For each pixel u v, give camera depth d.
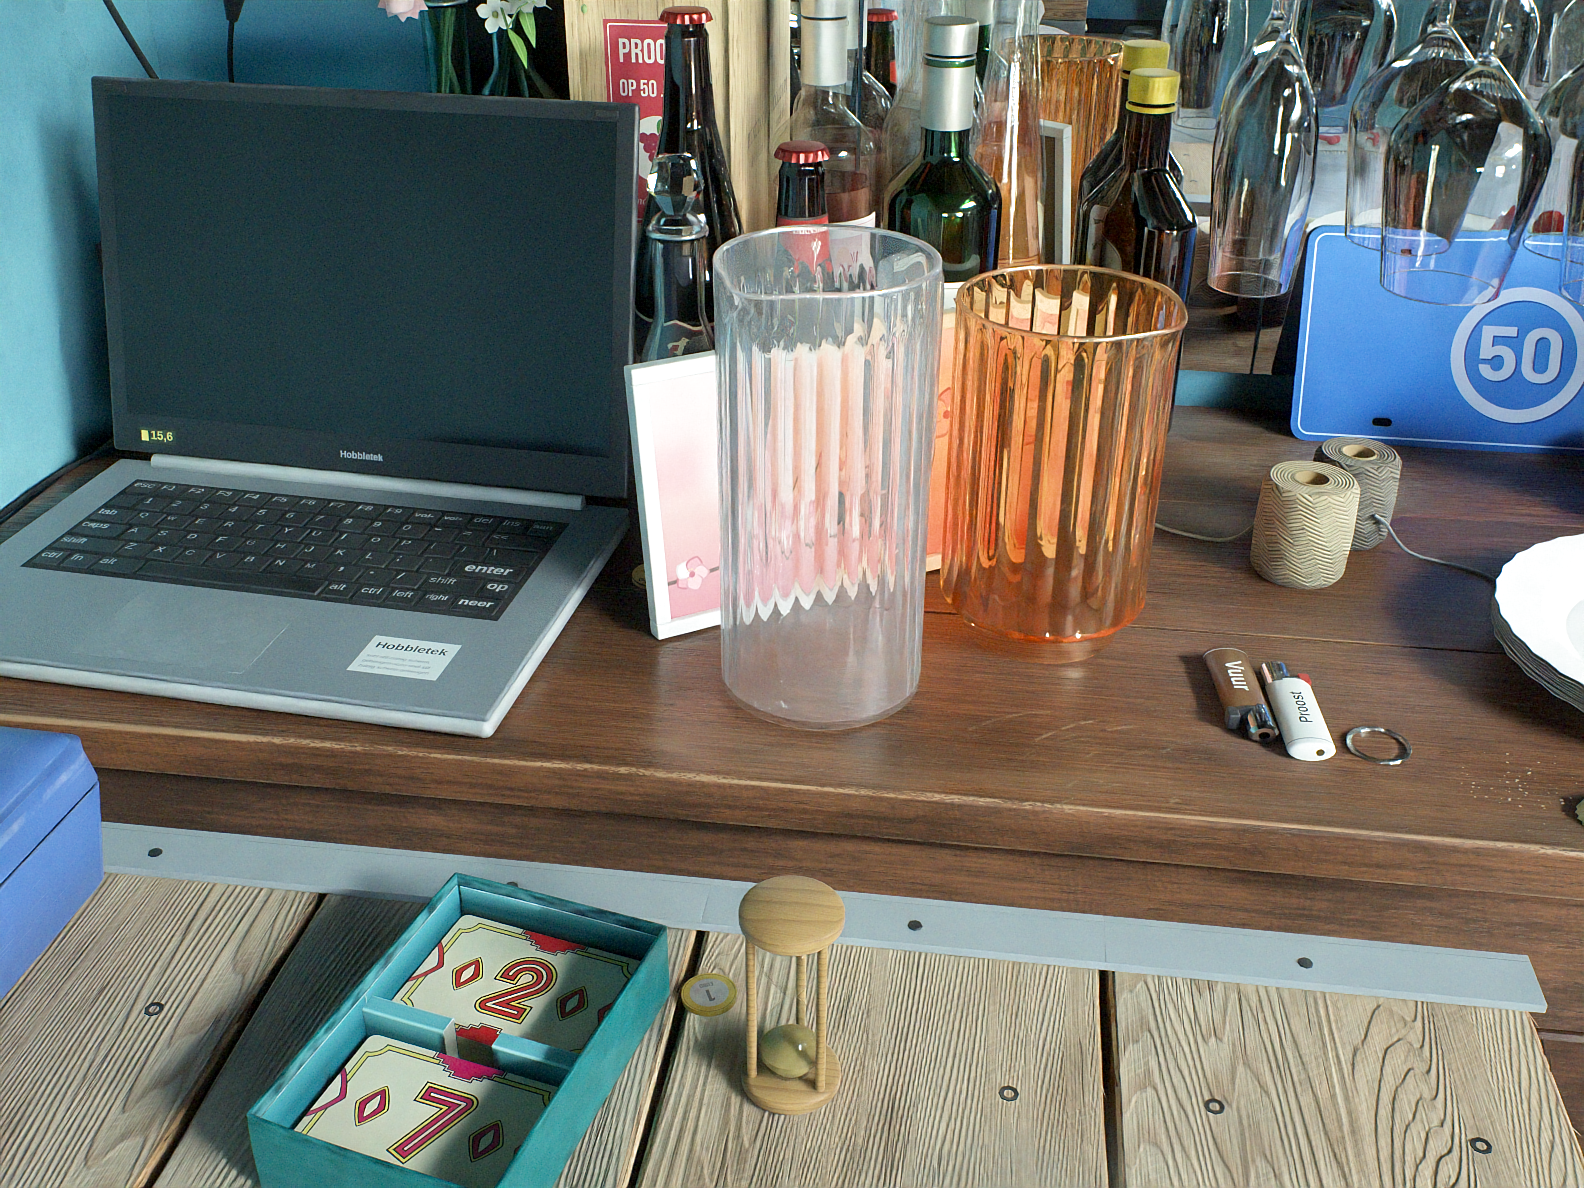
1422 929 0.787
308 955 0.679
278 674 0.825
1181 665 0.869
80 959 0.676
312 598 0.895
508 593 0.899
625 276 0.953
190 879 0.719
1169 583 0.950
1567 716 0.826
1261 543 0.947
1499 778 0.778
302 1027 0.642
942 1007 0.653
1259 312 1.161
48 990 0.659
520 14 0.915
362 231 0.979
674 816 0.792
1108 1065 0.649
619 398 0.974
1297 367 1.130
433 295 0.980
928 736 0.808
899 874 0.816
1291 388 1.186
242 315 1.009
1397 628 0.905
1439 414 1.122
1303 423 1.134
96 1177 0.576
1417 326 1.116
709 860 0.829
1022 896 0.812
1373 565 0.971
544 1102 0.586
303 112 0.967
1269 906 0.794
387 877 0.716
